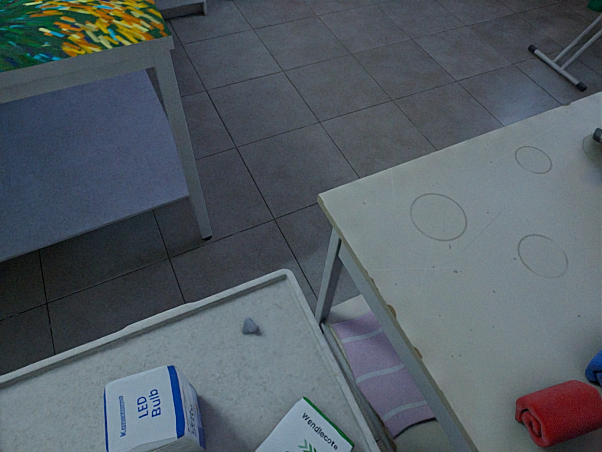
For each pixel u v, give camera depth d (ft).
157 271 4.543
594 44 7.860
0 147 4.434
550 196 2.153
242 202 5.162
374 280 1.805
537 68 7.272
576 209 2.113
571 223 2.058
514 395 1.560
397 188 2.115
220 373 1.488
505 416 1.515
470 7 8.357
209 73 6.581
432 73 6.972
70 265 4.511
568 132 2.455
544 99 6.773
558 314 1.766
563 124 2.495
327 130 6.003
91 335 4.089
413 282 1.811
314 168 5.564
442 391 1.553
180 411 1.060
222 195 5.203
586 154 2.356
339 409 1.445
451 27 7.864
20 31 2.641
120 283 4.431
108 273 4.488
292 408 1.362
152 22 2.795
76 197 4.125
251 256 4.732
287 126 5.995
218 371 1.491
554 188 2.187
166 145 4.610
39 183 4.193
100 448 1.326
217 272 4.587
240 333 1.578
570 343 1.694
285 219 5.057
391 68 6.974
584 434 1.496
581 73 7.275
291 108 6.225
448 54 7.332
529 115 6.510
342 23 7.684
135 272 4.517
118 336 1.512
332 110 6.260
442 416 1.820
